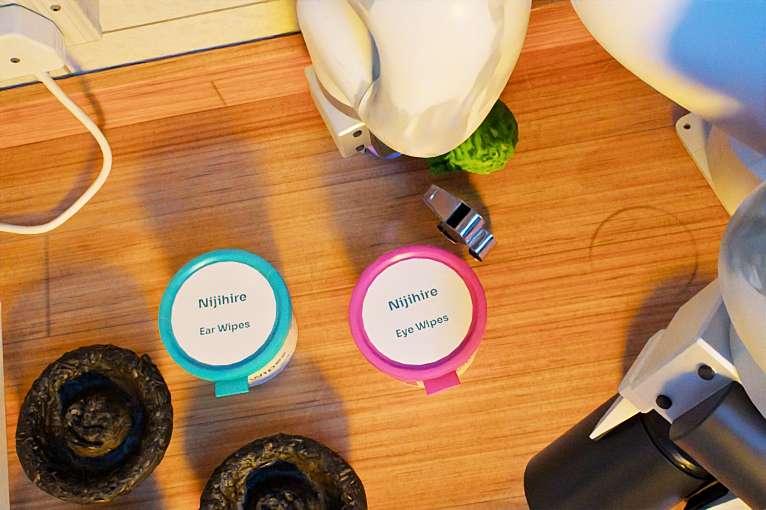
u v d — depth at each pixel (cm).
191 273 71.6
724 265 30.8
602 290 73.6
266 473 69.9
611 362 71.8
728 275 30.6
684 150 76.2
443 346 67.7
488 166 74.4
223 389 69.2
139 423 72.3
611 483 47.4
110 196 80.9
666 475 45.9
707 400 38.8
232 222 78.9
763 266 29.1
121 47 75.9
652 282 73.3
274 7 73.9
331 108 67.6
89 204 81.0
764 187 30.3
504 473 70.3
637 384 40.9
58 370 72.4
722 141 69.5
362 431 72.5
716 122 41.3
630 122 77.4
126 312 77.6
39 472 70.1
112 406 71.4
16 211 81.6
